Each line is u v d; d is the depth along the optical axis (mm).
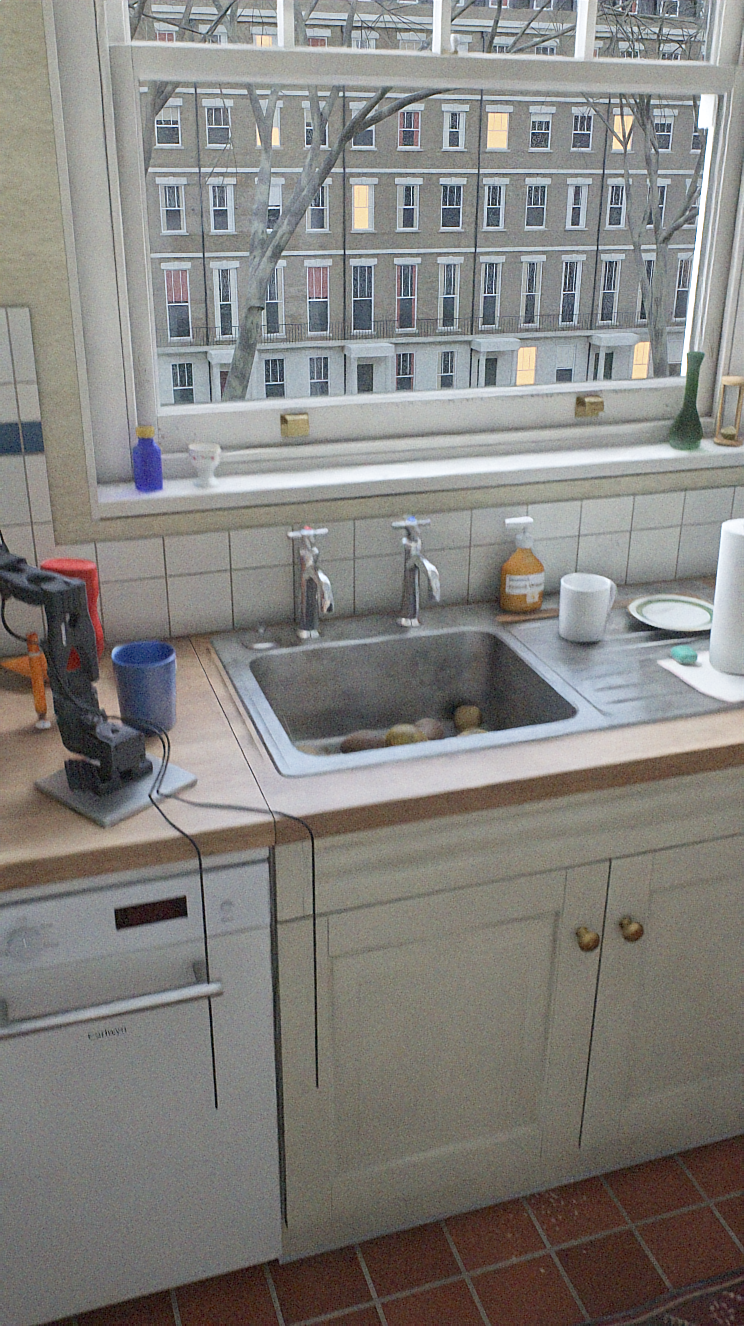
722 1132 2109
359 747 1843
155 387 1891
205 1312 1791
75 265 1663
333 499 1941
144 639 1914
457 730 1995
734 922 1801
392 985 1627
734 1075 1954
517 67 1869
